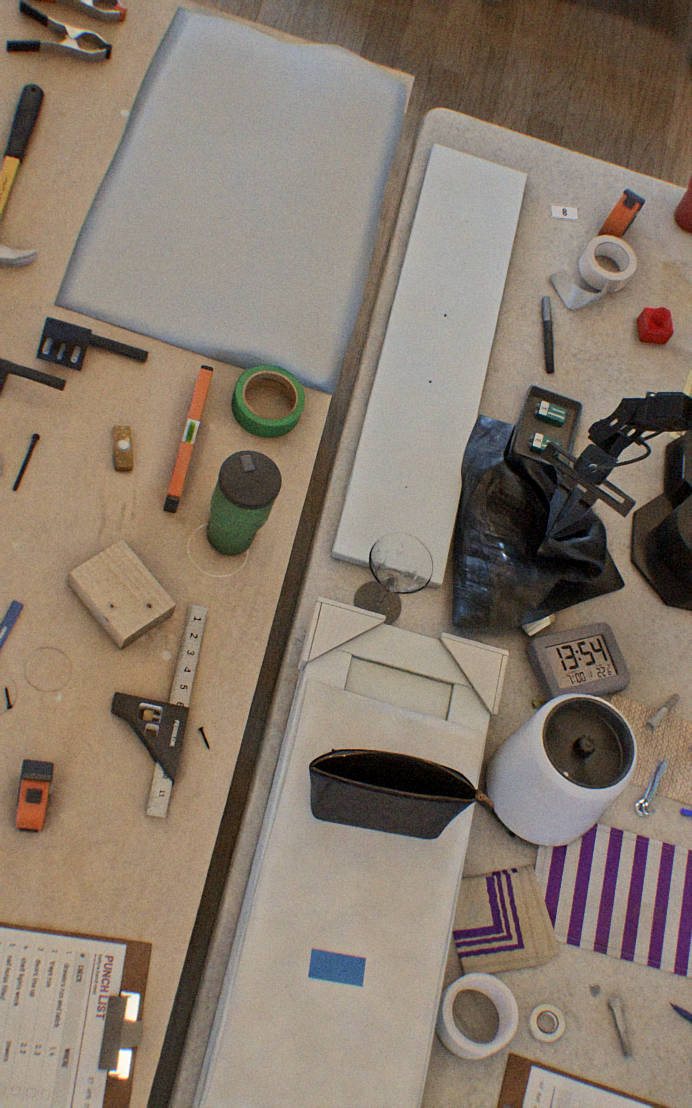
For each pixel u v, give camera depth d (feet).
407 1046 6.807
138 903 7.026
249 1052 6.649
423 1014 6.876
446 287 8.782
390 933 6.999
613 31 13.492
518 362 8.762
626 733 7.286
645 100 13.248
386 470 8.216
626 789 7.852
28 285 8.189
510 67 13.057
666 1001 7.453
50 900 6.945
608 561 8.358
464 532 8.134
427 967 6.962
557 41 13.297
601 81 13.223
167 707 7.354
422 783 7.277
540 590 7.912
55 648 7.421
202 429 8.074
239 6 12.668
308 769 7.212
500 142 9.383
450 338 8.647
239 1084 6.588
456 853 7.215
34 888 6.950
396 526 8.094
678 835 7.814
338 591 7.940
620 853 7.692
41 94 8.612
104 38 8.958
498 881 7.488
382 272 8.835
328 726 7.326
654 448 8.732
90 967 6.855
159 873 7.101
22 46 8.746
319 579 7.943
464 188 9.098
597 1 13.595
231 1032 6.669
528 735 7.233
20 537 7.609
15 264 8.200
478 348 8.662
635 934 7.540
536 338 8.857
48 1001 6.758
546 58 13.189
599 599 8.261
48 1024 6.720
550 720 7.300
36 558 7.584
